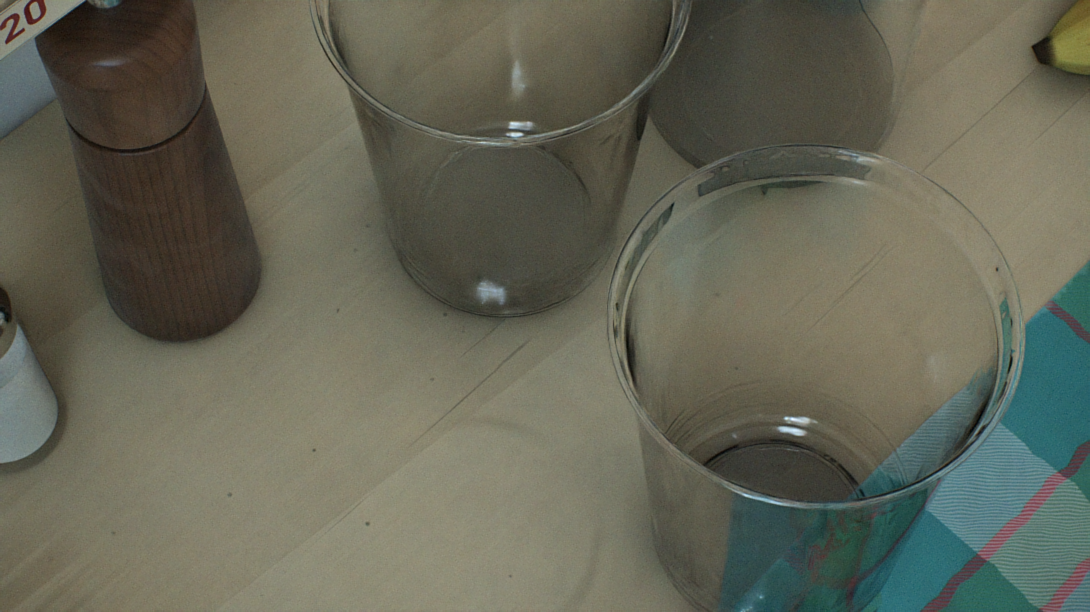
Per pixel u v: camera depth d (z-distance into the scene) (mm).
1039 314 797
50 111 834
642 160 827
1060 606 745
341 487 764
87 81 651
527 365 786
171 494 762
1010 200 820
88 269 803
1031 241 812
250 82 841
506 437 773
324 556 752
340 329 792
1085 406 780
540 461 769
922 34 854
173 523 757
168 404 778
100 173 700
